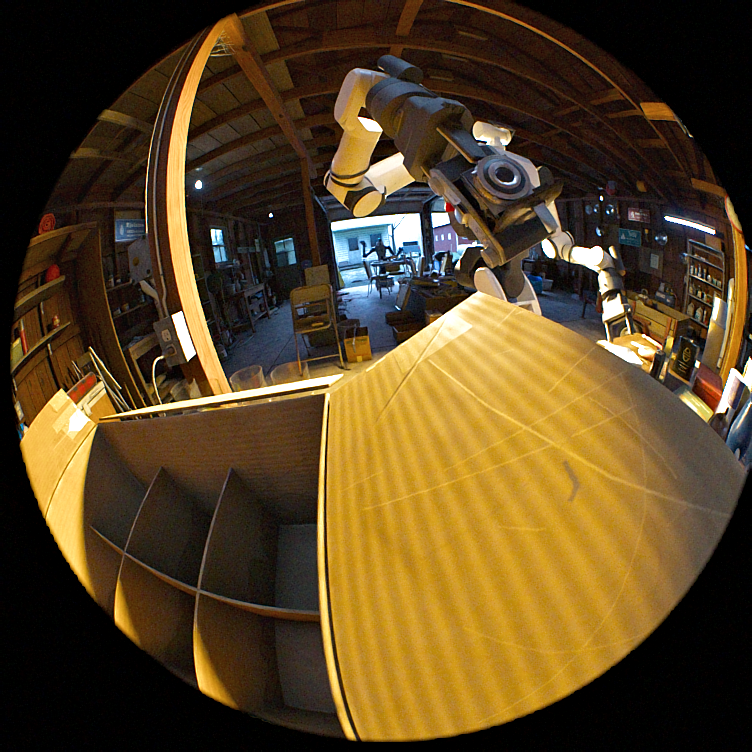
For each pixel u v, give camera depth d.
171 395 1.738
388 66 0.142
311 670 0.069
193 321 0.475
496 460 0.065
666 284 2.079
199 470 0.188
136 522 0.098
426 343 0.144
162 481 0.169
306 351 2.804
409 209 6.075
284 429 0.180
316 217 6.036
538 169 0.510
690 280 1.354
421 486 0.073
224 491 0.164
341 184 0.379
